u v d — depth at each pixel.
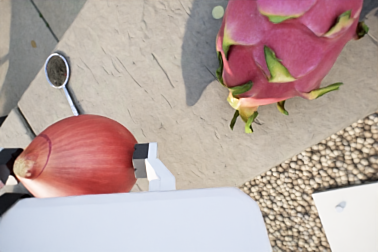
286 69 0.110
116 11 0.226
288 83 0.121
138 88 0.231
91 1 0.236
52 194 0.127
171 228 0.092
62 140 0.130
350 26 0.102
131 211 0.097
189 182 0.226
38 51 1.075
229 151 0.205
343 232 0.592
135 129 0.241
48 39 1.036
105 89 0.248
